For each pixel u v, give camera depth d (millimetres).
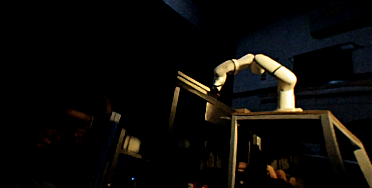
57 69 5935
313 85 2158
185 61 4235
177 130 1787
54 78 3870
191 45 4289
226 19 3245
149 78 5228
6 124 3806
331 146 878
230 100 2920
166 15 2730
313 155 1749
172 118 1126
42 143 3803
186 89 1213
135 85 5728
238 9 3020
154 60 5421
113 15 5437
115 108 4401
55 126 5581
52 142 3779
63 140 4327
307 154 1778
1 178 1912
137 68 6143
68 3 6225
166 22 2851
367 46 2031
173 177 2075
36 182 2056
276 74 1226
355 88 1935
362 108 1858
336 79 2045
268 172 1530
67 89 3680
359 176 1741
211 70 3480
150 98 1603
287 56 2514
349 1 2206
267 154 2224
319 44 2296
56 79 3852
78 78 6212
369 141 1723
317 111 951
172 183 2082
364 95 1885
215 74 1446
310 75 2150
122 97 6129
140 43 5077
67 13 6411
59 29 6246
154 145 1733
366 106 1851
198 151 1925
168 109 1150
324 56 2129
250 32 3147
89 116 3824
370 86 1844
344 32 2191
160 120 1604
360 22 2124
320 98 2066
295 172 1979
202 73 3632
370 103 1849
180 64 4322
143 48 5400
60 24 6297
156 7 2653
